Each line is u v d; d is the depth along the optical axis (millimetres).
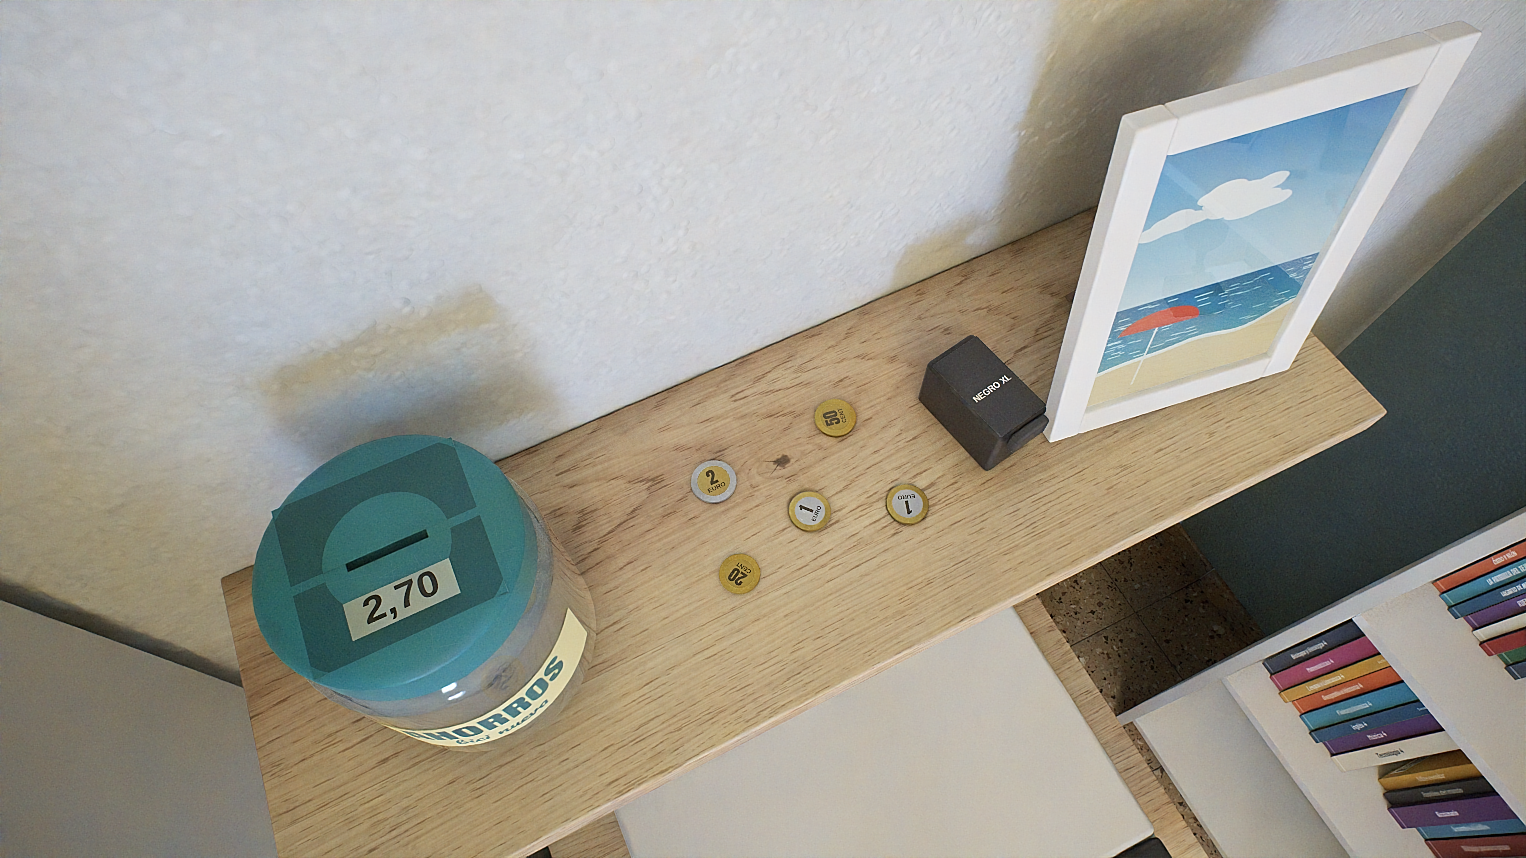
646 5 317
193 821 469
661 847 799
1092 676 1743
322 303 363
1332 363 533
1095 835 796
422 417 454
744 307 503
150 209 298
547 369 468
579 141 353
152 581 467
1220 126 366
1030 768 821
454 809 434
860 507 499
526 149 345
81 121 267
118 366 345
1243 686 1323
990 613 480
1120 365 482
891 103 418
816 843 797
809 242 480
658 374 521
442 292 388
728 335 520
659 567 486
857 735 837
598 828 980
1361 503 1360
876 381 535
